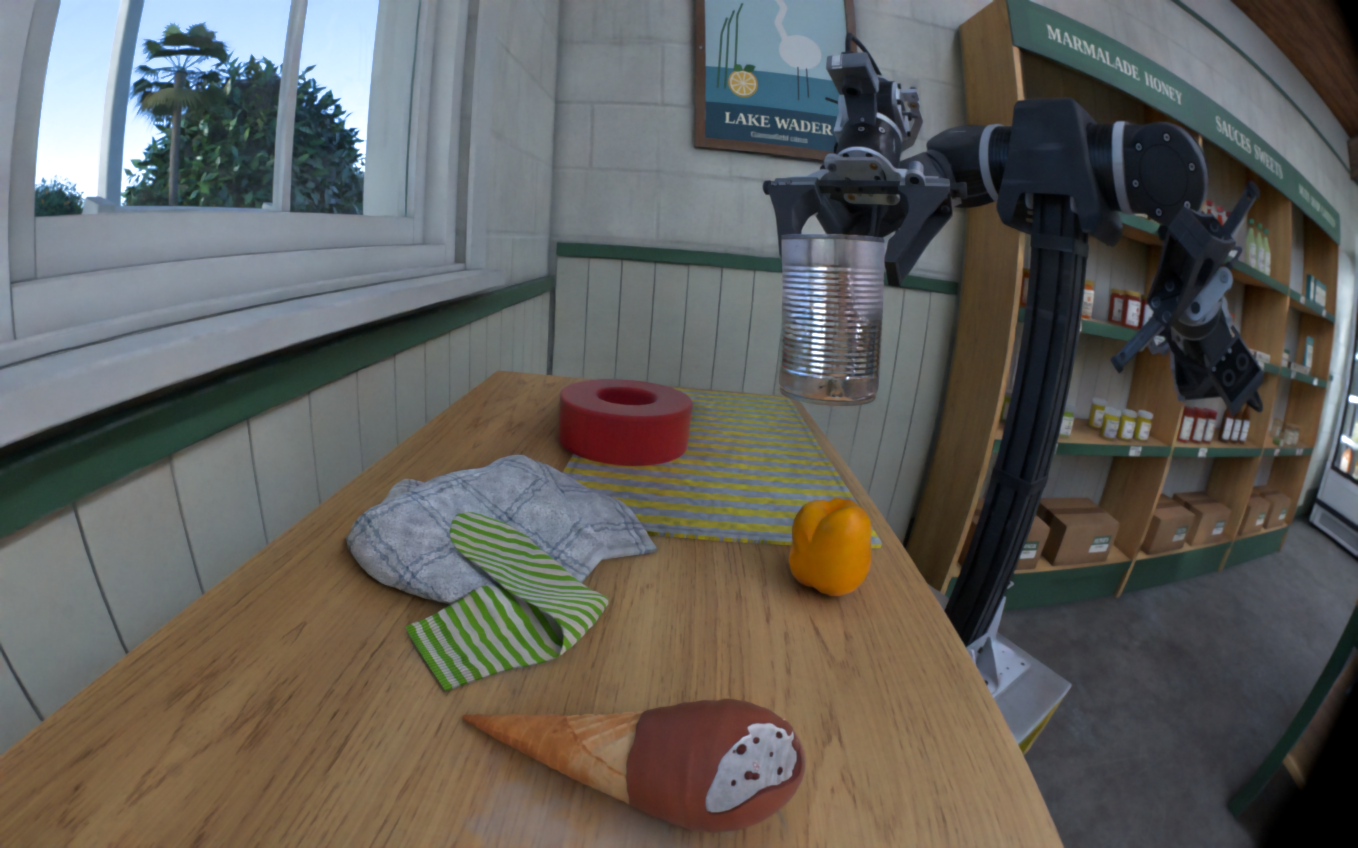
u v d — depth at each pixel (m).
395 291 0.599
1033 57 1.118
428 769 0.204
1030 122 0.410
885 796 0.167
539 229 1.483
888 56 1.277
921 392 1.456
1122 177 0.312
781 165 1.435
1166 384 1.020
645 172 1.525
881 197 0.382
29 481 0.210
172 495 0.345
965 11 1.160
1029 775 0.144
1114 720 0.632
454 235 0.953
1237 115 0.758
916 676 0.245
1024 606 1.215
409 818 0.174
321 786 0.182
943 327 1.401
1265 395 0.783
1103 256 1.189
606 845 0.166
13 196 0.234
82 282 0.279
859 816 0.160
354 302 0.514
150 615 0.309
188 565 0.357
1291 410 0.803
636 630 0.318
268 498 0.466
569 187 1.581
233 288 0.441
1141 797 0.364
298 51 0.528
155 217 0.377
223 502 0.404
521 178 1.261
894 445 1.507
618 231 1.578
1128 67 0.781
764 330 1.534
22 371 0.204
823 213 0.605
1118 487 1.231
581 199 1.581
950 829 0.135
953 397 1.387
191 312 0.370
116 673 0.210
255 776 0.178
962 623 0.529
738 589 0.359
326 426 0.563
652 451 0.567
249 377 0.421
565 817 0.182
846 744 0.207
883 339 1.456
